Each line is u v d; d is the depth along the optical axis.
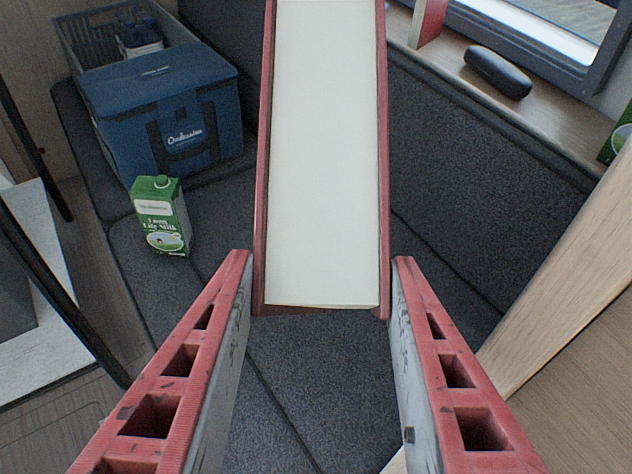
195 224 1.030
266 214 0.096
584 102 0.727
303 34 0.103
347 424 0.737
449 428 0.054
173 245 0.932
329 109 0.099
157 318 0.863
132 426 0.055
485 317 0.776
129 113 0.916
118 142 0.951
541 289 0.153
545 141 0.617
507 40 0.770
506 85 0.686
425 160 0.756
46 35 1.369
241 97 1.338
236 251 0.092
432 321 0.076
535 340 0.166
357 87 0.099
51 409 1.146
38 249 1.239
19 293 1.025
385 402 0.769
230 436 0.716
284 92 0.101
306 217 0.095
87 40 1.401
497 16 0.850
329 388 0.777
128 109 0.910
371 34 0.101
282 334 0.844
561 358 0.424
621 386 0.404
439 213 0.775
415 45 0.800
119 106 0.906
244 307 0.084
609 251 0.124
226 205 1.077
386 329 0.869
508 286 0.701
